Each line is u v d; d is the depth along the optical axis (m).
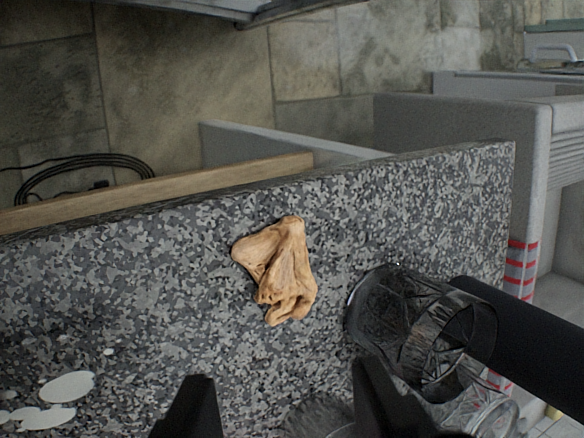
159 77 1.099
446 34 1.505
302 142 0.717
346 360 0.382
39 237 0.243
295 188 0.313
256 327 0.328
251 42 1.188
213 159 1.118
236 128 0.959
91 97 1.033
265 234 0.296
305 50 1.268
